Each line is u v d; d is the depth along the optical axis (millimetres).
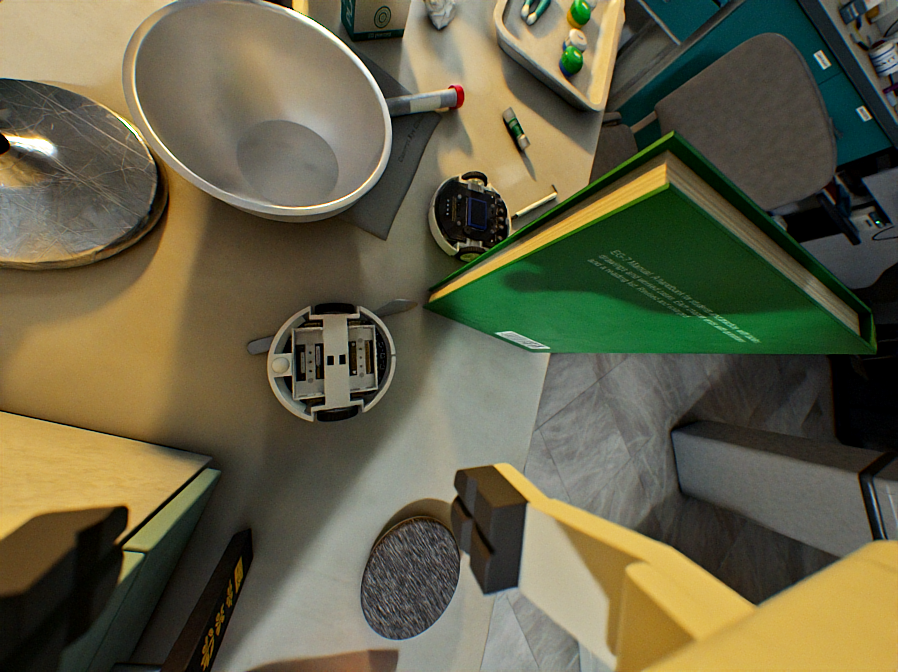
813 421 2200
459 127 322
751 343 140
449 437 266
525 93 372
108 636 106
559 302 163
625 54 1524
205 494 163
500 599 1042
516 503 55
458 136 320
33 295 176
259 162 229
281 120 243
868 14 1135
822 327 110
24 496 113
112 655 121
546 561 52
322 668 205
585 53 429
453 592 236
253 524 201
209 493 172
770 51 715
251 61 213
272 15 194
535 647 1068
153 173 198
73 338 180
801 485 1098
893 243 2055
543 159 367
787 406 2076
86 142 182
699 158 82
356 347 234
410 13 318
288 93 235
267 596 199
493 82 352
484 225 281
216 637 138
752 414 1878
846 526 1004
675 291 117
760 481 1204
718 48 1074
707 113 839
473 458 272
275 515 207
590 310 161
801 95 711
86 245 179
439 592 232
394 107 276
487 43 358
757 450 1218
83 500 121
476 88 340
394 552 223
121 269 193
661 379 1571
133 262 196
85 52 202
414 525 232
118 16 213
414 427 255
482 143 332
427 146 302
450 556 239
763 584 1664
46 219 170
